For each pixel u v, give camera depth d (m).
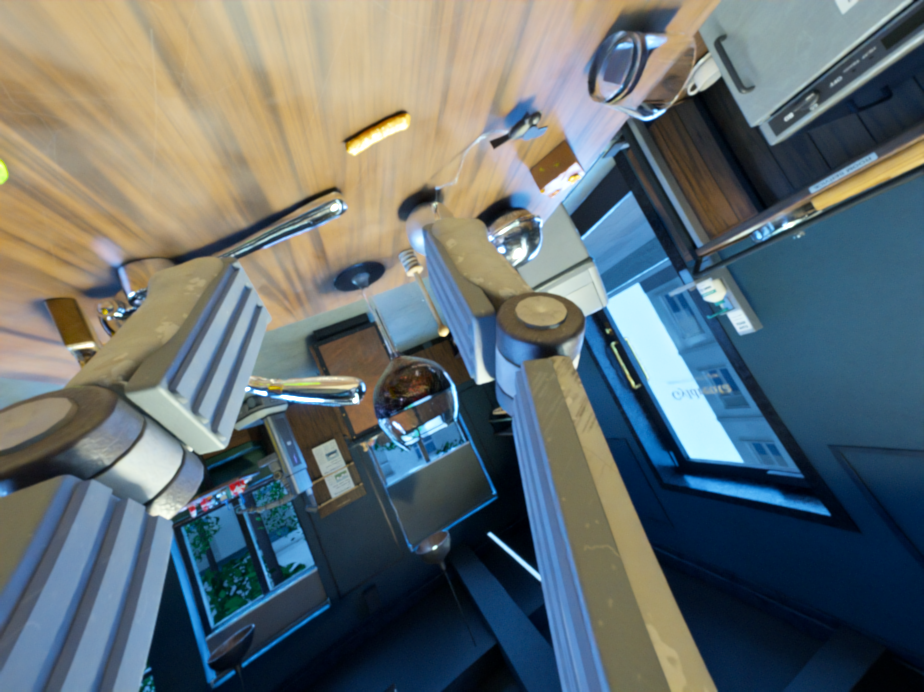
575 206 2.669
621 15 0.234
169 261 0.247
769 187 1.505
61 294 0.244
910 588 1.720
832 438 1.676
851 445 1.633
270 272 0.317
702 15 0.274
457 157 0.283
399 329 3.758
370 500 4.490
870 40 0.931
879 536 1.711
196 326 0.051
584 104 0.298
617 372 2.859
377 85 0.196
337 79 0.184
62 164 0.173
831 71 0.984
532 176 0.354
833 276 1.452
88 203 0.193
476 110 0.246
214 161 0.196
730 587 2.550
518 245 0.389
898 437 1.506
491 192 0.361
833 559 1.917
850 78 0.963
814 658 1.943
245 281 0.067
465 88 0.225
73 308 0.248
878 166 0.991
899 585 1.746
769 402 1.825
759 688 2.056
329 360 2.578
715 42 1.085
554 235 1.726
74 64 0.145
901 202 1.270
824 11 0.949
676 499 2.692
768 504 2.063
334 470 4.379
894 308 1.366
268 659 3.908
